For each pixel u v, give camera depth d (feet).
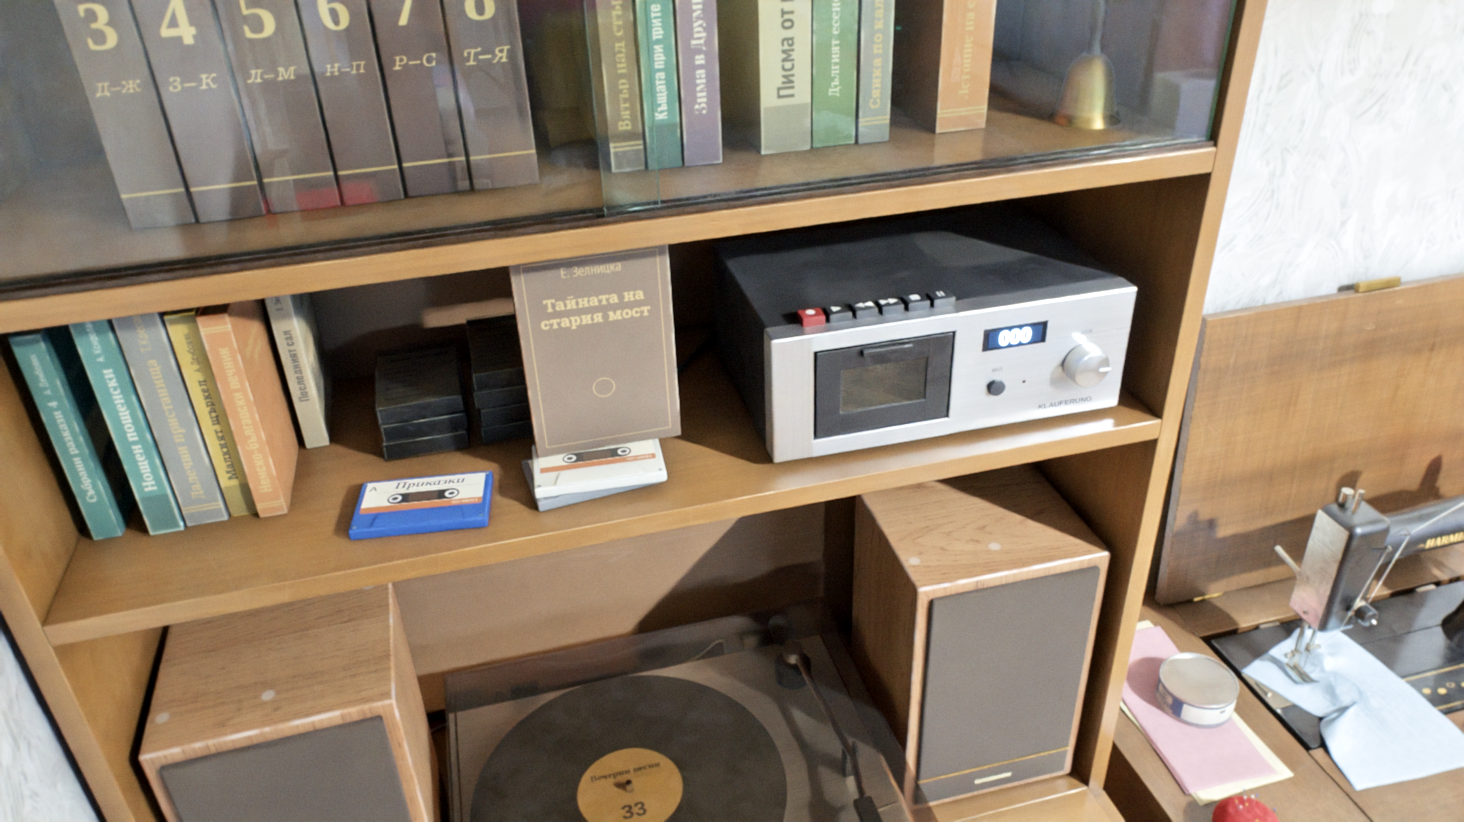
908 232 3.138
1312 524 4.620
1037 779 3.685
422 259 2.167
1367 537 3.756
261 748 2.734
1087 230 3.122
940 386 2.769
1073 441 2.870
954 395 2.794
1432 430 4.560
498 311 3.305
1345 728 3.956
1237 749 3.935
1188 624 4.519
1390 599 4.606
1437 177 4.068
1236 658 4.341
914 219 3.228
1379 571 4.764
